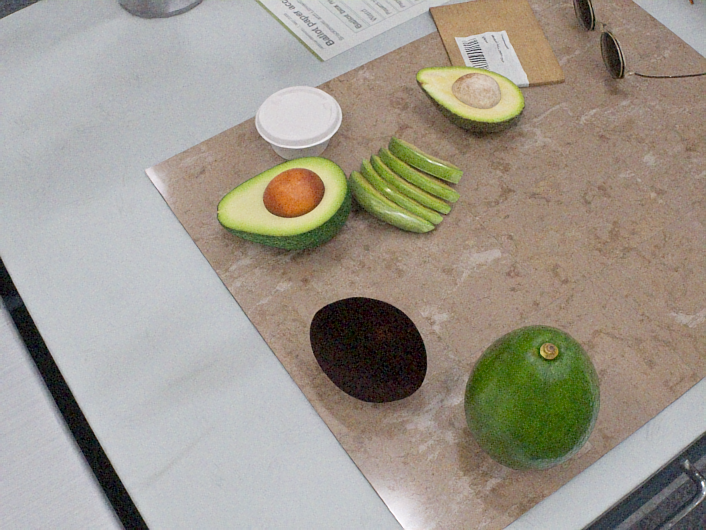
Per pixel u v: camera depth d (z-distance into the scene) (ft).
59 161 2.600
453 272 2.345
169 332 2.264
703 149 2.585
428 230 2.387
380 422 2.107
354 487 2.026
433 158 2.483
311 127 2.501
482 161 2.560
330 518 1.984
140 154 2.608
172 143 2.630
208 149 2.599
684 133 2.622
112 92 2.759
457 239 2.405
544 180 2.519
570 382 1.764
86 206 2.500
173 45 2.877
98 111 2.713
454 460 2.049
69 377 2.192
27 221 2.474
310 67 2.804
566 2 2.969
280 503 2.006
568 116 2.660
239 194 2.373
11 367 2.204
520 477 2.021
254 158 2.577
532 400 1.770
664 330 2.235
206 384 2.180
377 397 2.017
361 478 2.038
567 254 2.373
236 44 2.873
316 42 2.868
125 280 2.356
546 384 1.754
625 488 2.008
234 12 2.966
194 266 2.379
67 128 2.676
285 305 2.294
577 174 2.530
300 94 2.582
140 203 2.503
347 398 2.143
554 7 2.953
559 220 2.438
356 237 2.413
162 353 2.230
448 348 2.217
